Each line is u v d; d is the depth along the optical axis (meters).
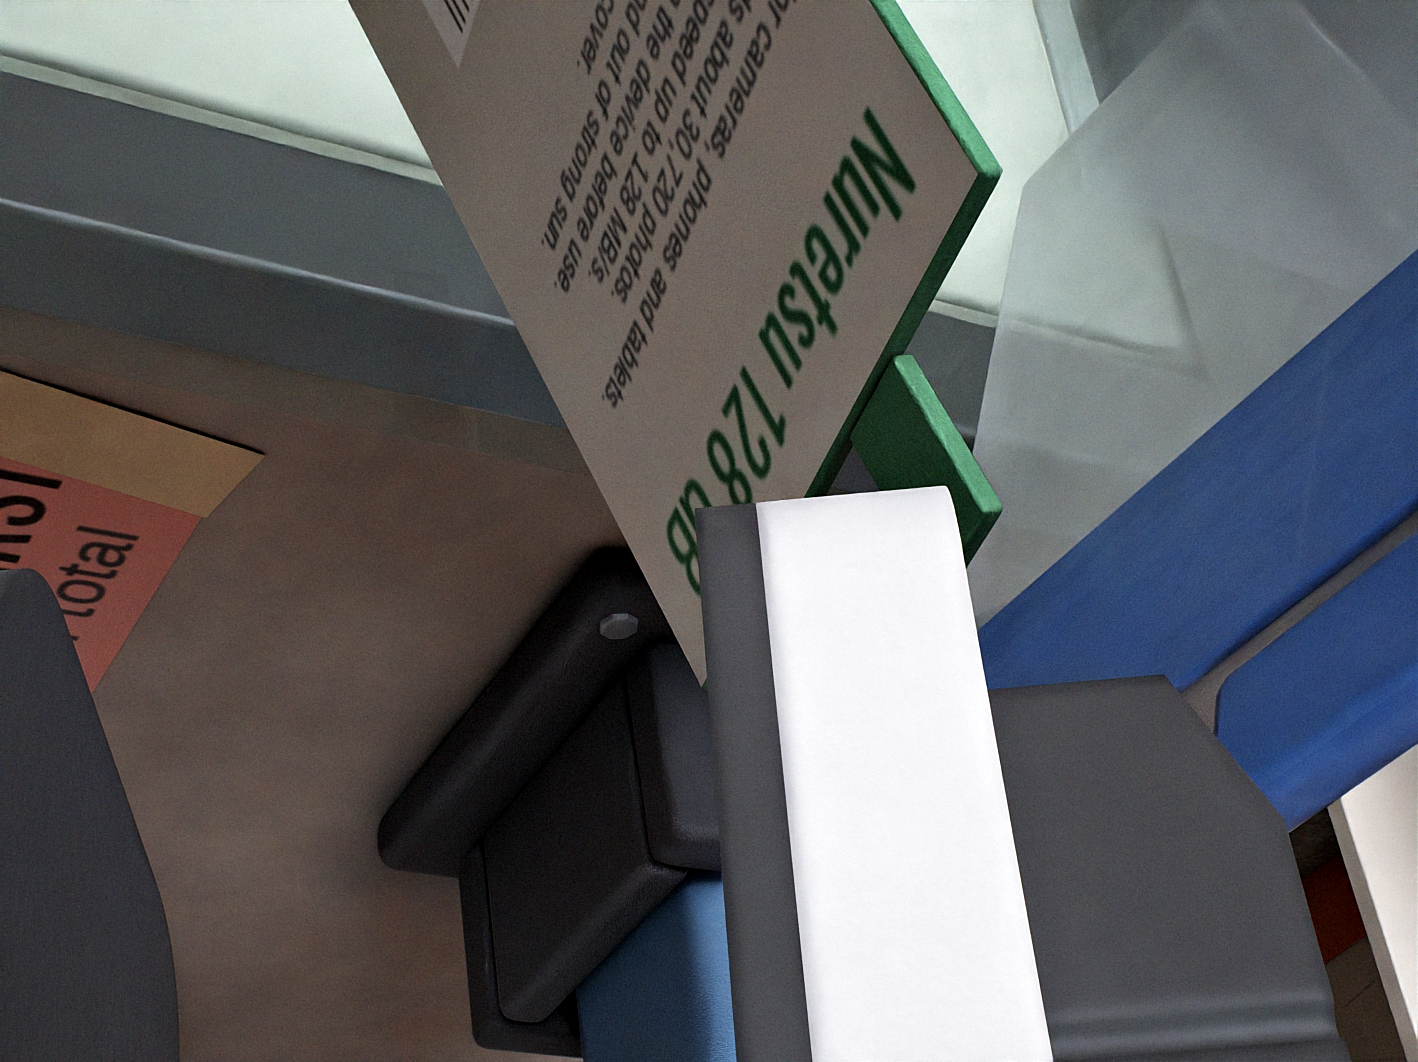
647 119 0.254
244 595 0.469
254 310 0.376
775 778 0.063
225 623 0.475
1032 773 0.068
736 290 0.246
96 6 0.415
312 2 0.439
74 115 0.368
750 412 0.248
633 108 0.256
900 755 0.063
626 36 0.254
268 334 0.380
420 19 0.293
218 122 0.413
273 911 0.562
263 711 0.500
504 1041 0.506
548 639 0.479
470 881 0.522
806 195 0.232
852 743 0.064
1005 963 0.059
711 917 0.467
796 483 0.243
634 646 0.476
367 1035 0.615
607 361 0.270
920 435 0.224
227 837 0.535
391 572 0.469
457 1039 0.623
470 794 0.510
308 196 0.381
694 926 0.468
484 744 0.499
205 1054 0.611
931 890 0.061
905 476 0.227
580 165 0.267
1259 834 0.066
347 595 0.473
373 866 0.552
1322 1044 0.062
